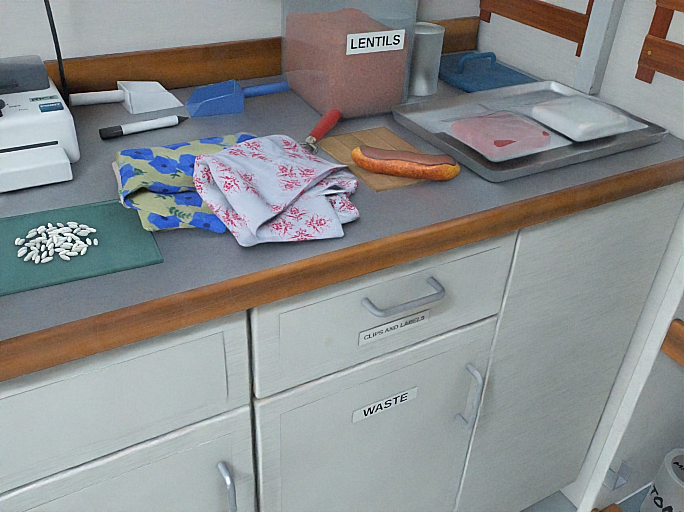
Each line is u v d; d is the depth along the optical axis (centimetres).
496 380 106.6
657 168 94.6
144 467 76.0
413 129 100.9
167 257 70.4
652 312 119.4
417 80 114.7
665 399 82.8
